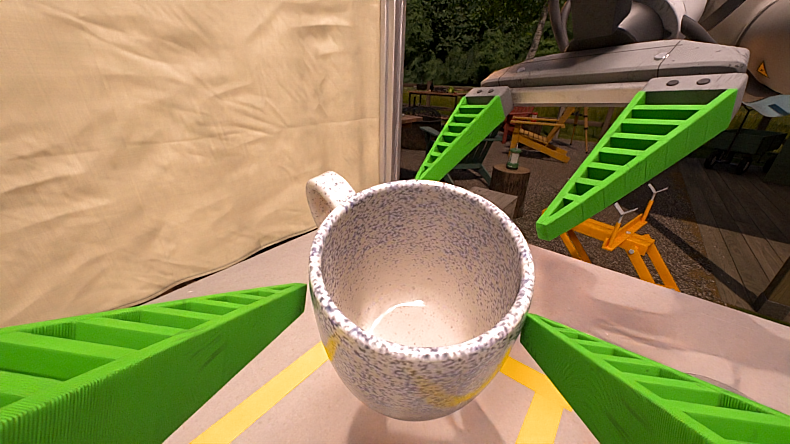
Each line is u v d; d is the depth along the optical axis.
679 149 0.133
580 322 0.447
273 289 0.103
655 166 0.134
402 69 0.695
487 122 0.219
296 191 0.621
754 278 2.015
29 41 0.306
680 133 0.128
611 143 0.146
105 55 0.355
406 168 4.167
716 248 2.372
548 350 0.089
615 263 2.134
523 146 5.560
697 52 0.149
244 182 0.533
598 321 0.450
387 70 0.692
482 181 3.743
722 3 0.209
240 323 0.072
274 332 0.092
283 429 0.301
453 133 0.216
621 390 0.059
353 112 0.676
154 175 0.427
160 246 0.460
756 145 4.114
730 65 0.137
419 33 43.543
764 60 0.180
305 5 0.522
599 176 0.139
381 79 0.700
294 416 0.312
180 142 0.432
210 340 0.061
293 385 0.343
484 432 0.304
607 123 6.509
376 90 0.709
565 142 6.293
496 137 3.346
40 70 0.317
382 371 0.091
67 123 0.343
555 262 0.592
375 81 0.699
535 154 5.192
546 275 0.552
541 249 0.636
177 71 0.406
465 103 0.243
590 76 0.182
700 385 0.062
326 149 0.656
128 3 0.352
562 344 0.082
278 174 0.581
